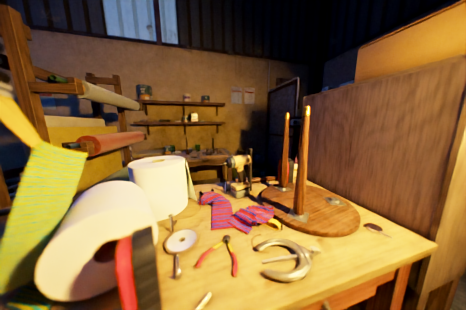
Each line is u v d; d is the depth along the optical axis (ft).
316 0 8.748
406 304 1.696
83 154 1.160
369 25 7.085
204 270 1.174
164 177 1.743
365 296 1.323
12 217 0.869
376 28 6.758
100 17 6.593
